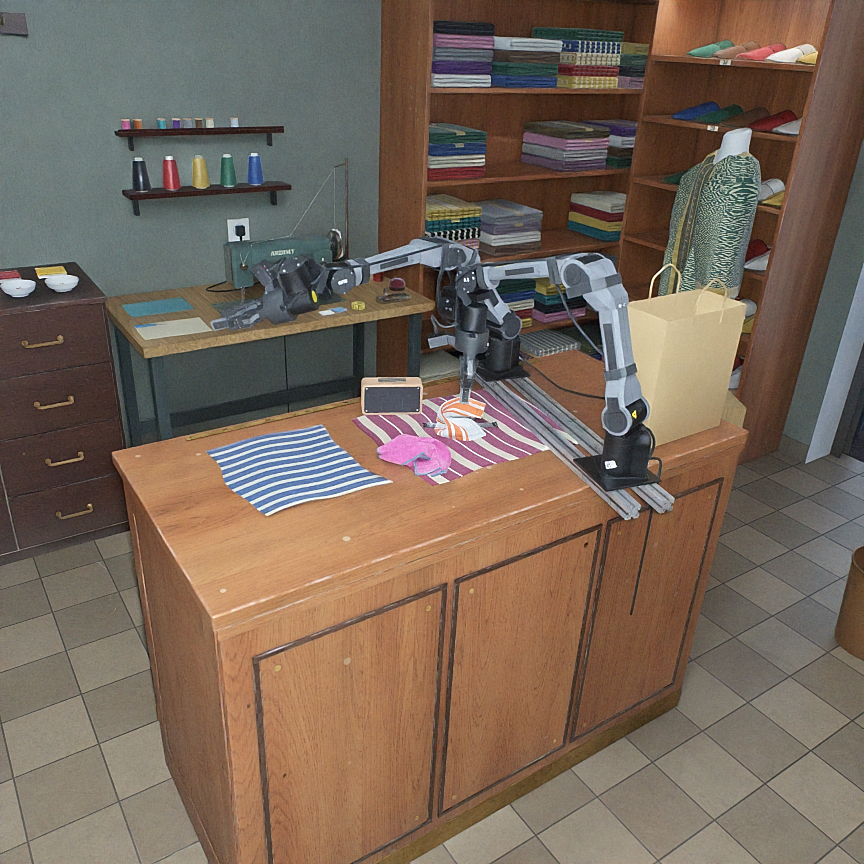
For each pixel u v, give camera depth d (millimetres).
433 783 1706
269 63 2901
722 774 2048
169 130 2741
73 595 2560
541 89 3208
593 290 1450
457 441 1745
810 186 3017
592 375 2124
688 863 1821
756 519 3162
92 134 2672
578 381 2082
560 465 1669
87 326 2475
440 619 1500
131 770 1977
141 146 2772
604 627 1849
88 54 2573
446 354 3738
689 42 3428
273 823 1466
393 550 1370
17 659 2297
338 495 1520
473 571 1505
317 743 1445
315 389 3485
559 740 1944
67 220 2734
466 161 3171
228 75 2838
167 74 2726
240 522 1425
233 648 1249
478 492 1556
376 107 3203
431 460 1639
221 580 1275
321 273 1603
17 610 2484
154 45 2669
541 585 1640
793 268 3175
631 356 1501
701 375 1756
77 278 2516
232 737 1325
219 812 1542
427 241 1763
